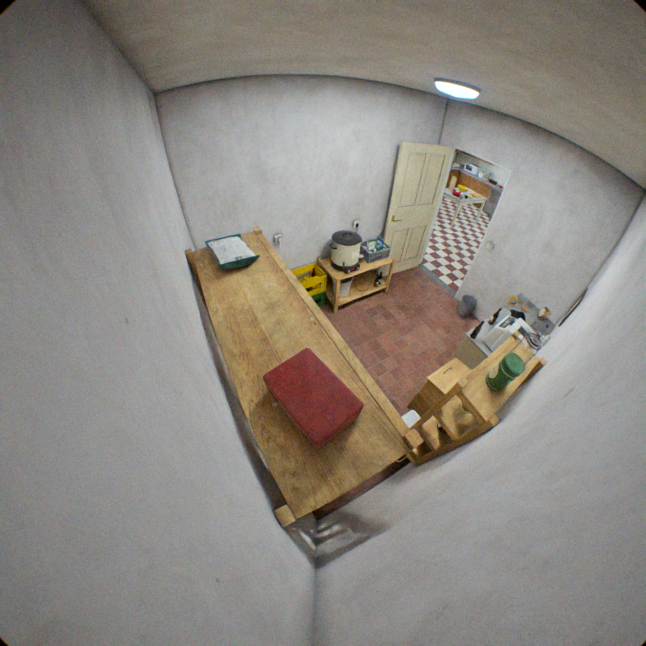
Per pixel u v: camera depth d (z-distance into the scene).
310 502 0.493
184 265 0.907
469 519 0.283
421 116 2.262
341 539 0.671
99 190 0.190
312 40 0.501
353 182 2.618
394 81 1.569
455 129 2.351
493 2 0.100
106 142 0.213
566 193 1.592
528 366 0.980
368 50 0.601
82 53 0.085
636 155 0.346
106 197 0.210
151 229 0.448
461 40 0.300
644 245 0.409
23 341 0.063
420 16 0.232
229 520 0.222
